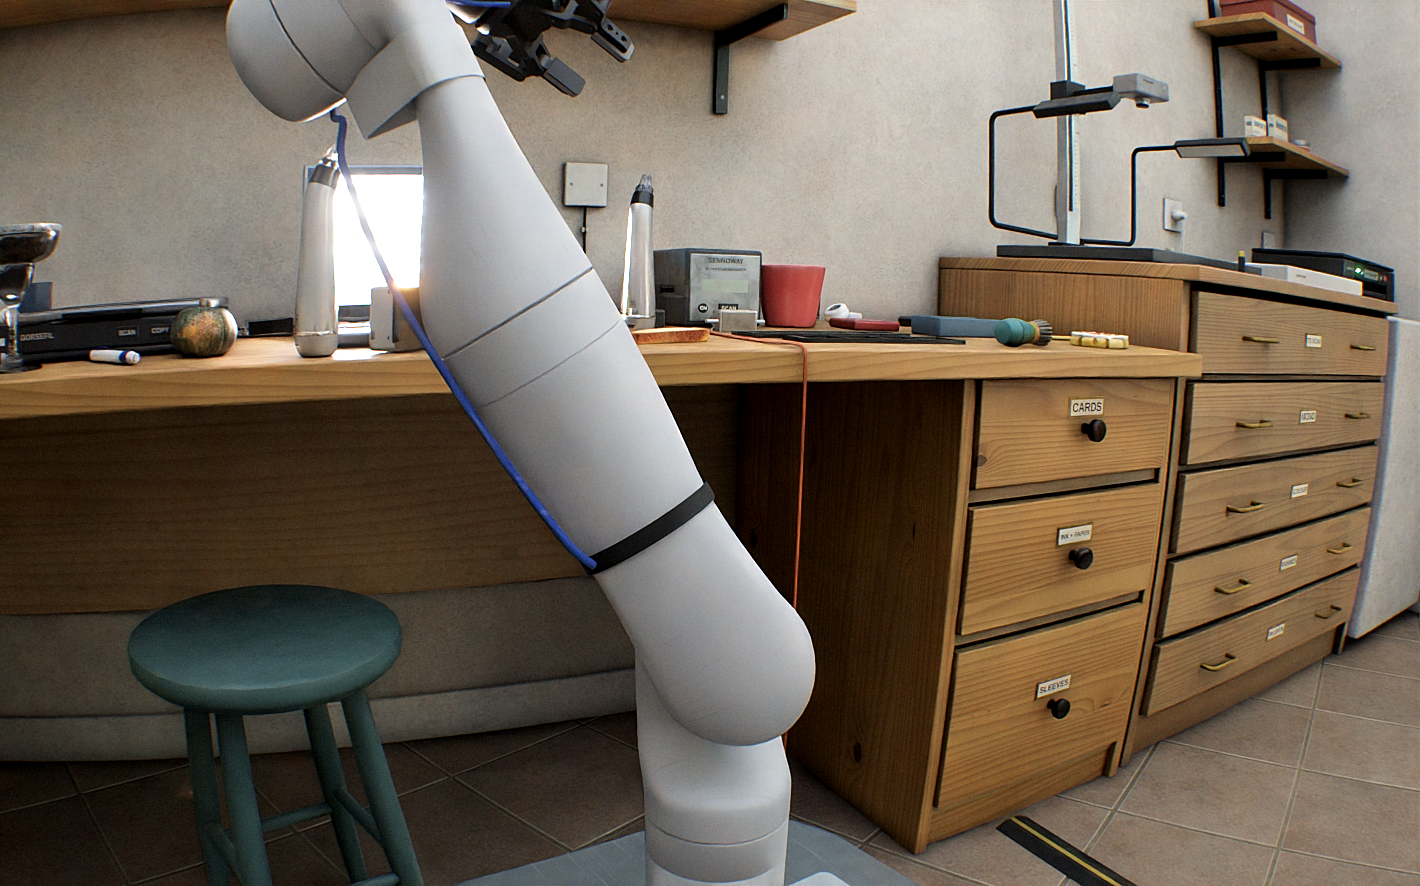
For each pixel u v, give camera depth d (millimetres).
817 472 1465
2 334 912
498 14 675
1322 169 2220
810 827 841
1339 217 2313
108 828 1102
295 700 749
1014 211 1975
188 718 868
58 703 1252
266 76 392
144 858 1054
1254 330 1429
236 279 1317
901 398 1259
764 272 1415
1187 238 2276
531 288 430
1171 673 1471
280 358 791
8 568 1150
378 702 1518
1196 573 1451
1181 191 2241
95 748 1282
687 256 1299
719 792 526
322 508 1394
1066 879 1167
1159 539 1411
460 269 423
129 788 1230
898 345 1094
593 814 1367
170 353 875
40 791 1142
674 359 916
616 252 1596
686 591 472
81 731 1267
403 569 1469
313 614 919
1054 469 1228
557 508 464
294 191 1335
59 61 1096
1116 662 1376
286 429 1349
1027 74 1938
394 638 879
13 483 1141
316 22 383
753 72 1648
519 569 1560
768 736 500
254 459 1332
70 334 797
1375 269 2007
